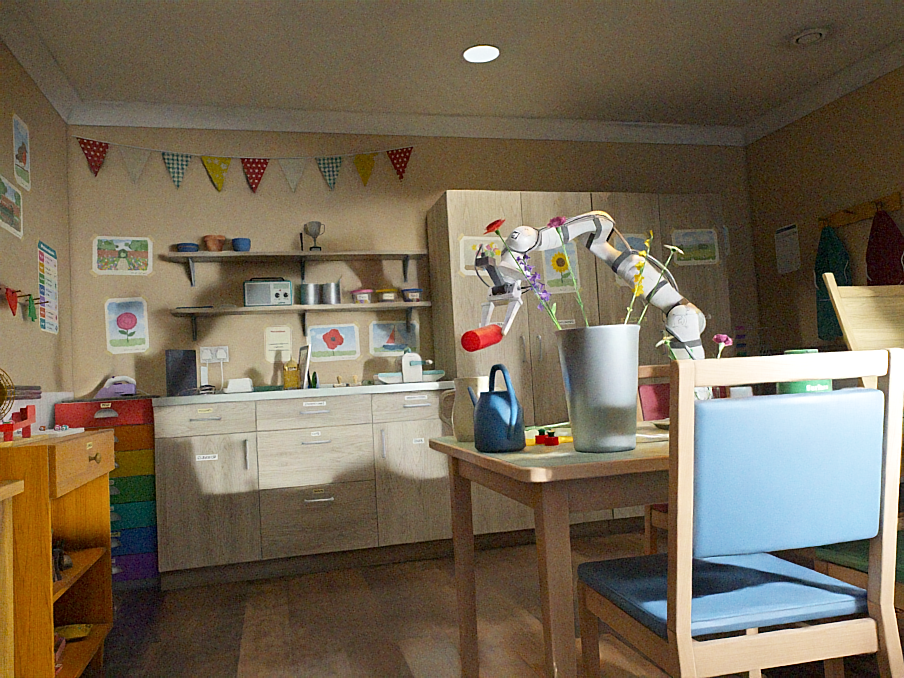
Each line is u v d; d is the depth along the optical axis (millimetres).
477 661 2000
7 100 2951
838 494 1245
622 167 4657
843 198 4095
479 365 3774
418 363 3623
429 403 3615
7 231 2888
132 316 3852
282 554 3407
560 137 4550
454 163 4370
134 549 3352
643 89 4060
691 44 3526
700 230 4166
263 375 4001
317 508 3462
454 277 3773
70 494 2446
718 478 1201
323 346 4095
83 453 2101
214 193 4003
